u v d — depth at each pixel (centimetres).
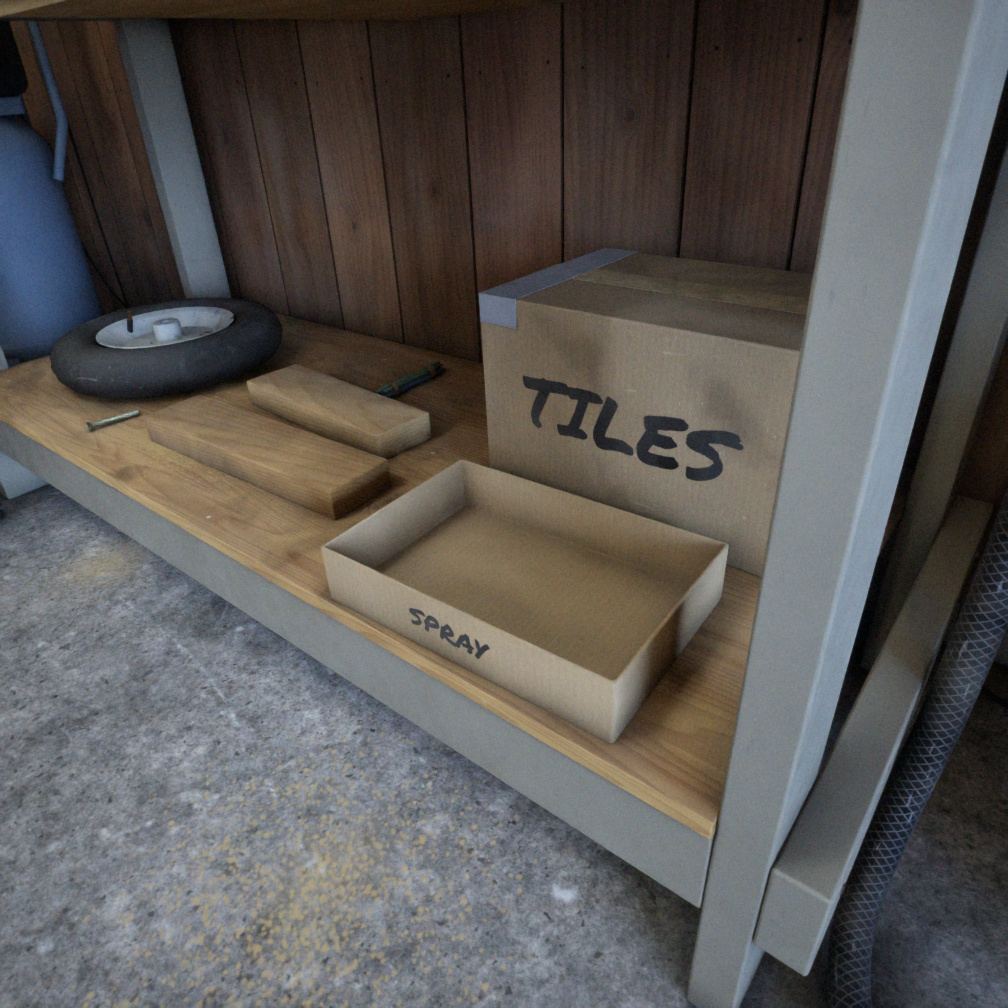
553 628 61.8
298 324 143.5
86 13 64.1
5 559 118.5
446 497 77.0
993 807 71.4
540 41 90.9
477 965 61.2
